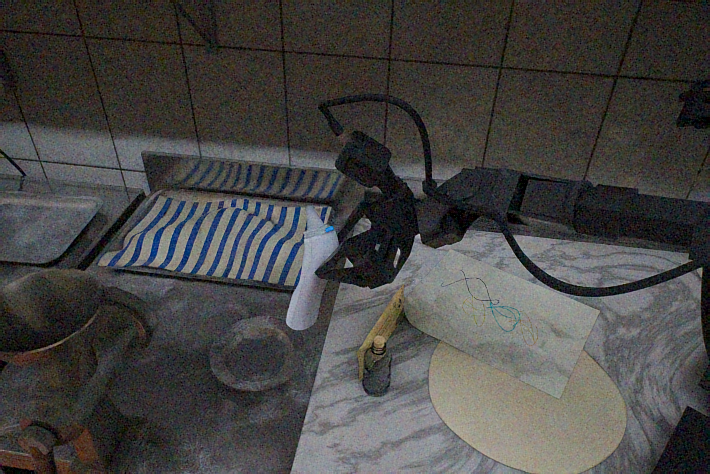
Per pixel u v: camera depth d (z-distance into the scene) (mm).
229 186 1183
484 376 800
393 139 1091
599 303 928
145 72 1088
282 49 1016
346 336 858
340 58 1009
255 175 1155
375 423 736
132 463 715
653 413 757
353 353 831
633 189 457
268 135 1131
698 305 929
